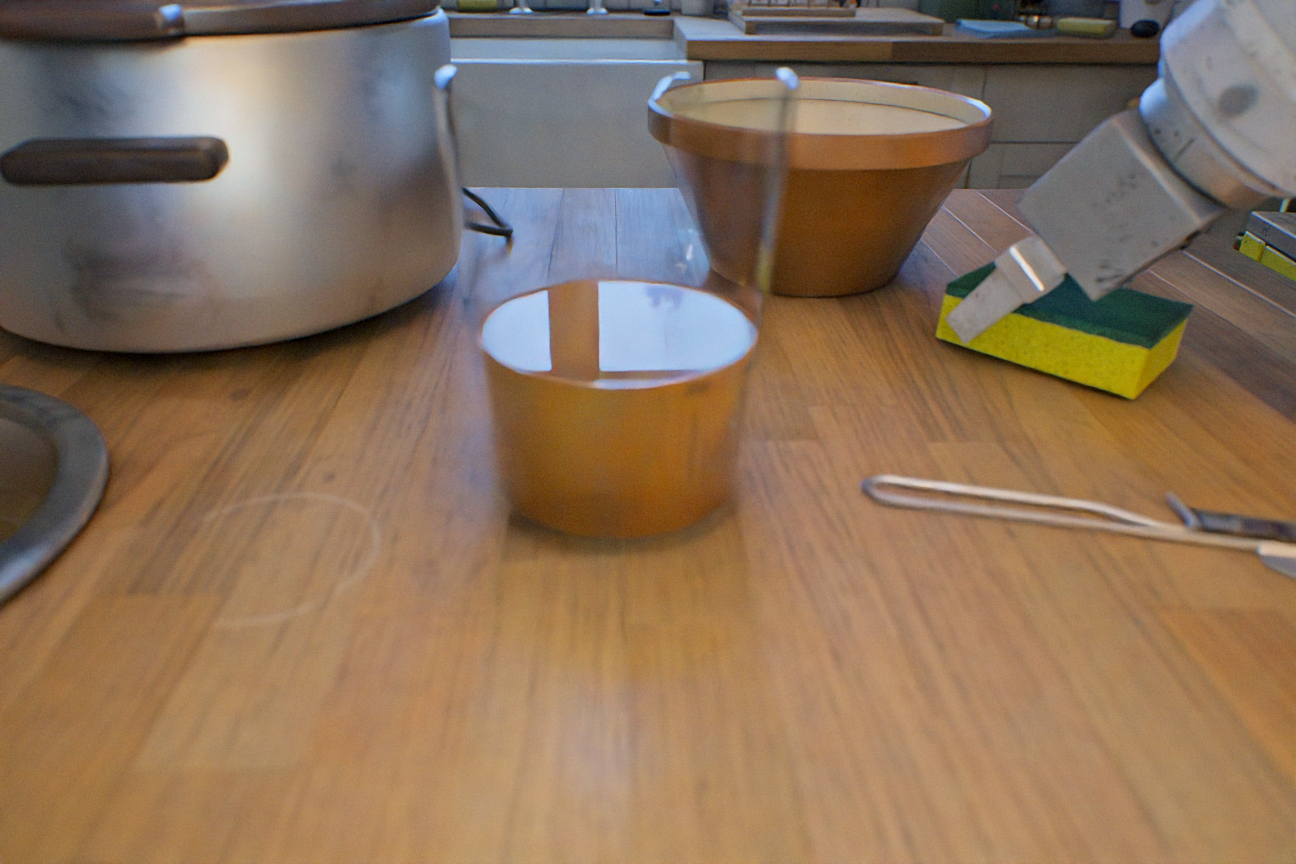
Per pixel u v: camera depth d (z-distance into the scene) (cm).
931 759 24.5
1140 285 57.0
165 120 38.1
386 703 26.0
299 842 22.1
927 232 66.4
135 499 35.0
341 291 45.0
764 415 41.5
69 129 37.7
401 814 22.8
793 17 187.1
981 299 44.3
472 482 36.3
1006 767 24.3
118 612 29.3
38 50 36.3
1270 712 26.1
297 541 32.7
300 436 39.3
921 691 26.6
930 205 51.6
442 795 23.3
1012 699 26.4
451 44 213.8
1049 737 25.2
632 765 24.2
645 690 26.5
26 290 41.8
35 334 43.5
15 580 29.5
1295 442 39.8
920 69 181.9
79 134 37.8
